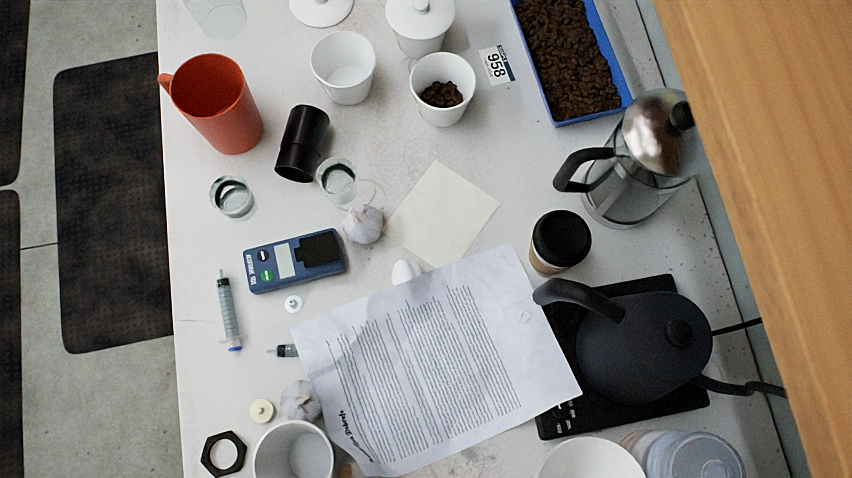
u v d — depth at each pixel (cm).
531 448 69.8
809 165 26.2
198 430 69.7
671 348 58.1
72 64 185.4
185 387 71.1
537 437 70.2
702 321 59.3
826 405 23.2
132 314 162.1
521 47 85.6
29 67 184.9
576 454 61.4
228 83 76.9
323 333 71.7
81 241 167.7
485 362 72.5
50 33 188.6
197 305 74.0
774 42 28.0
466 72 78.1
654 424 70.8
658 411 69.1
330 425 68.3
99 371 158.5
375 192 78.7
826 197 25.7
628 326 59.2
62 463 151.5
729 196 27.4
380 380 71.7
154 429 154.5
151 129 178.2
